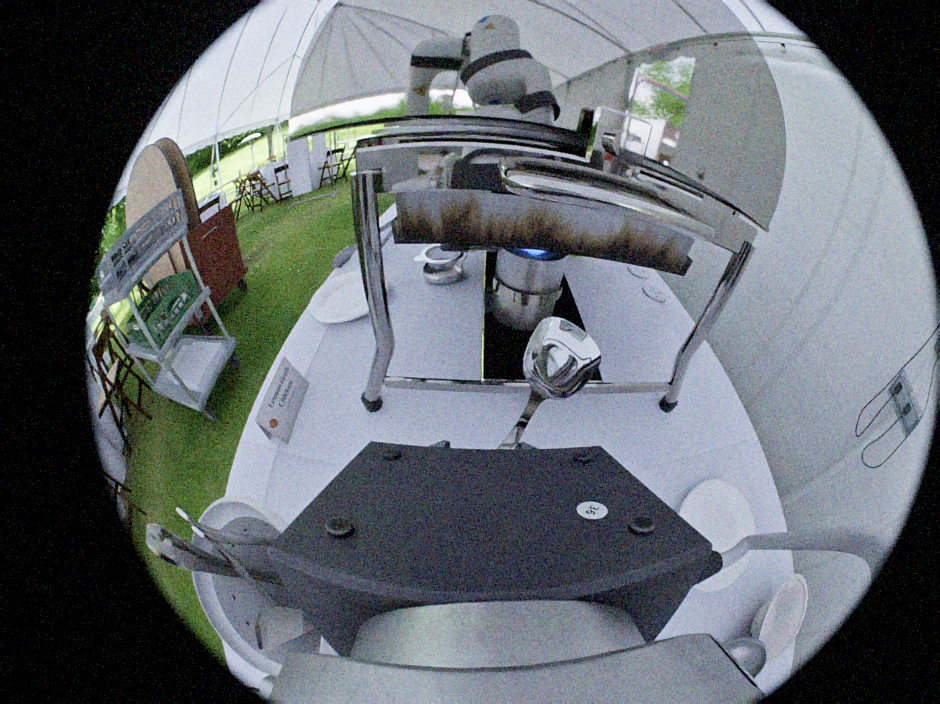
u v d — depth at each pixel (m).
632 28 0.064
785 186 0.714
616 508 0.054
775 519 0.208
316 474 0.216
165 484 0.375
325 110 0.092
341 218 2.566
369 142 0.136
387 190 0.129
